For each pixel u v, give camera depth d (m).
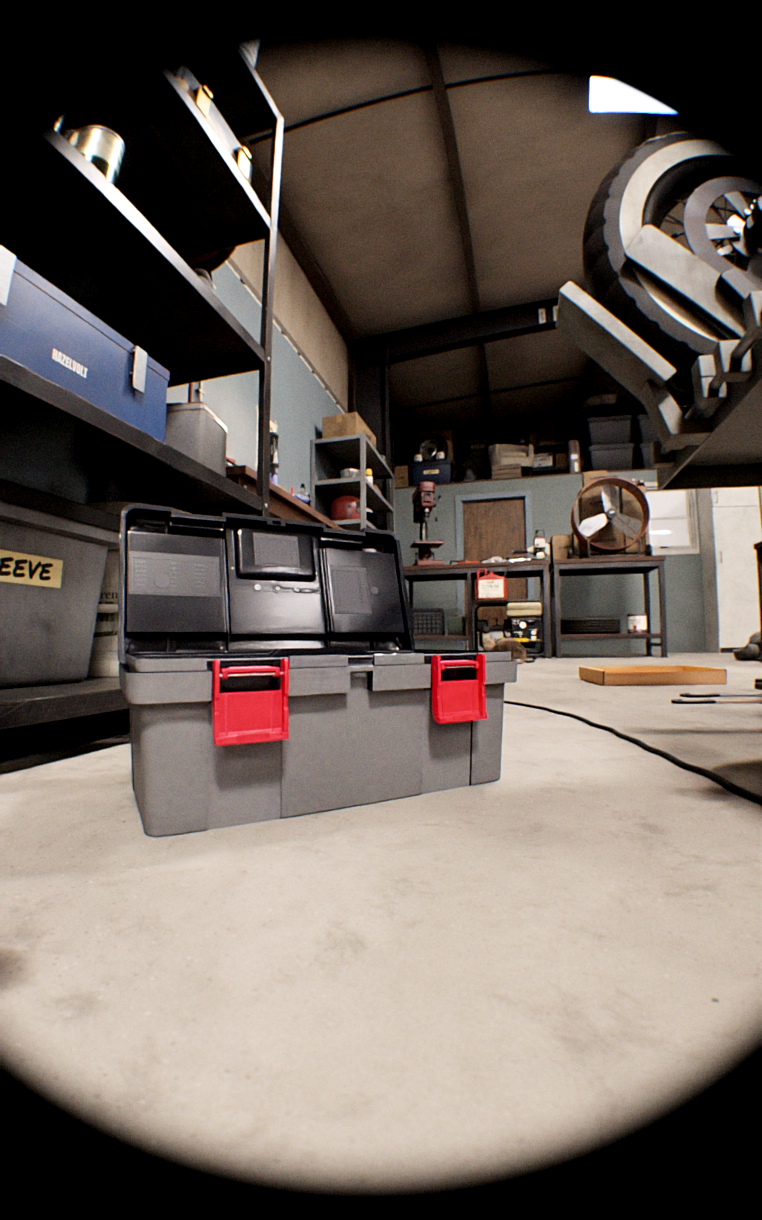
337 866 0.386
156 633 0.674
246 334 1.205
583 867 0.372
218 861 0.392
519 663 3.522
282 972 0.252
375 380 5.414
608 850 0.401
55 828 0.445
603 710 1.215
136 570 0.678
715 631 5.348
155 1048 0.191
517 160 3.386
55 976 0.233
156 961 0.256
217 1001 0.226
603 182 0.881
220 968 0.253
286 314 3.974
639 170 0.833
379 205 3.747
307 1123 0.157
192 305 1.096
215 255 2.135
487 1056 0.191
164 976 0.243
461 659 0.602
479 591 4.613
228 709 0.452
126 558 0.696
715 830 0.425
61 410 0.686
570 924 0.293
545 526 6.265
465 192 3.732
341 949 0.275
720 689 1.608
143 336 1.206
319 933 0.291
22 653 0.773
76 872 0.358
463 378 6.714
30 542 0.775
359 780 0.530
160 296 1.056
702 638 5.712
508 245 4.325
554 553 4.975
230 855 0.404
